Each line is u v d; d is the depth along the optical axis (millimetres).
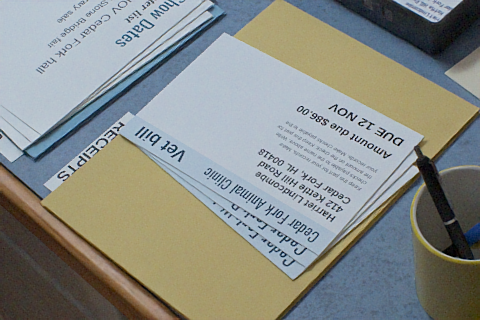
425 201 770
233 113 938
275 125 924
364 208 862
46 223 906
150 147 927
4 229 1145
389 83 943
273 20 1008
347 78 952
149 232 879
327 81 953
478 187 777
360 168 885
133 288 854
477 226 765
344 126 913
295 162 897
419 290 792
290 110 932
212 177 899
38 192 927
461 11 942
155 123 943
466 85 934
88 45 1012
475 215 802
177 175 909
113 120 965
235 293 834
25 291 1297
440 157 893
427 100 925
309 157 898
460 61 952
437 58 960
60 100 974
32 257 1128
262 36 997
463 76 941
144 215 890
